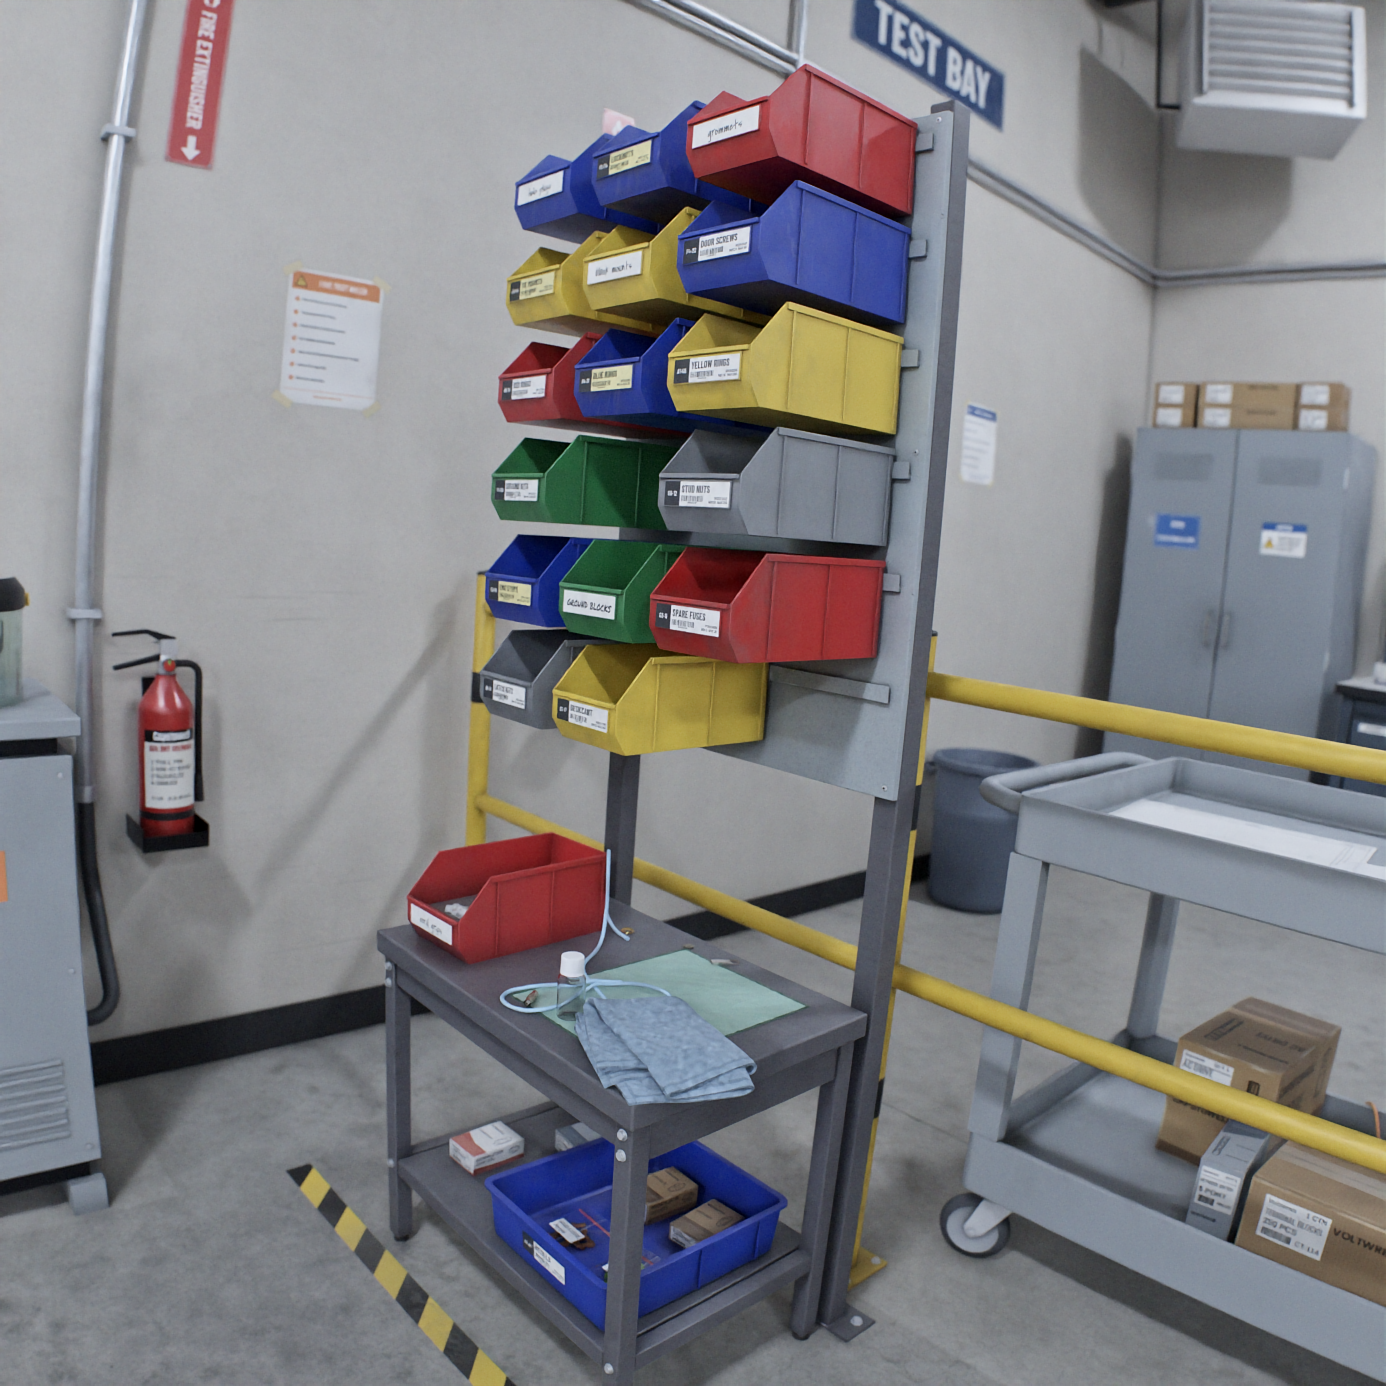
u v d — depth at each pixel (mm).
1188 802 1916
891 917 1435
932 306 1316
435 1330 1437
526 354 1555
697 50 2639
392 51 2077
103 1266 1447
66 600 1829
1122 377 4516
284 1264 1536
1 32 1552
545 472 1612
